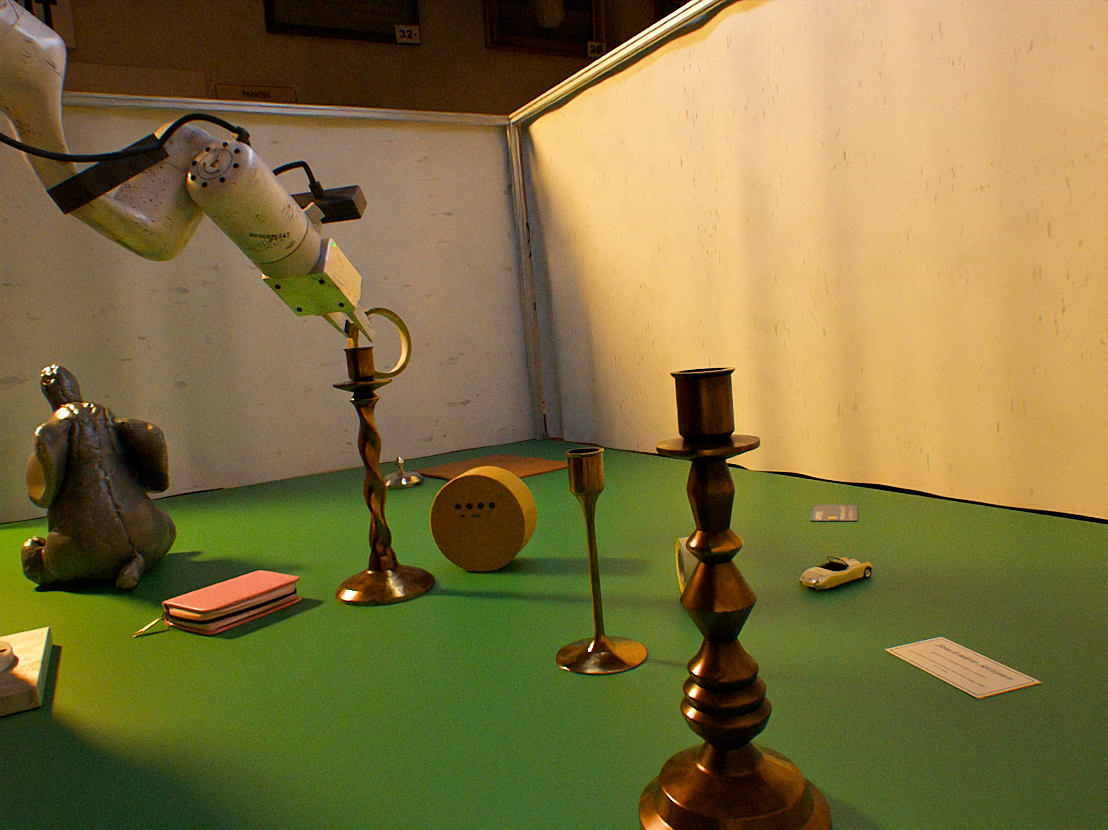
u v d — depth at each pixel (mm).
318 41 3116
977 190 957
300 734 550
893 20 1031
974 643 599
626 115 1543
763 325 1290
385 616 775
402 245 1797
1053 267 900
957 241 988
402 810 450
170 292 1592
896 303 1085
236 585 834
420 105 3330
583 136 1671
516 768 483
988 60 926
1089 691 514
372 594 815
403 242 1798
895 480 1126
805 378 1233
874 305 1117
